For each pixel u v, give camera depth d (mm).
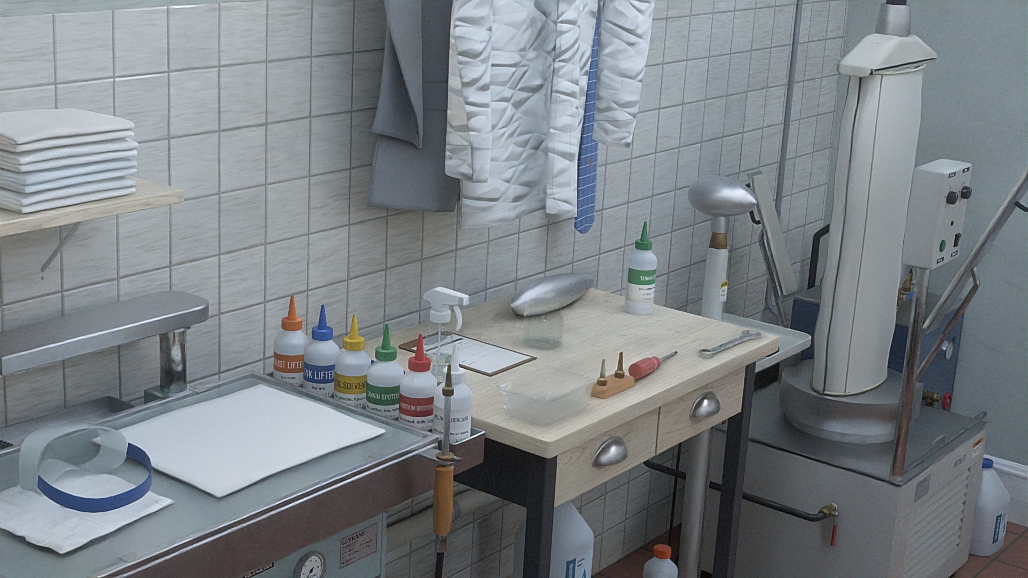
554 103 2821
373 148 2973
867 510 3669
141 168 2526
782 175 4379
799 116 4413
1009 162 4314
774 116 4289
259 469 2204
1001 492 4261
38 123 2202
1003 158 4322
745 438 3165
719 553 3235
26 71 2311
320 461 2282
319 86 2817
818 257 4724
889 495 3626
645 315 3214
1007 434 4473
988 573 4168
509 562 3684
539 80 2874
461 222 2841
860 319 3774
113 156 2253
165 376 2539
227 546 2050
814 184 4590
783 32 4224
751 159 4234
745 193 3391
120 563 1916
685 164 3950
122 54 2446
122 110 2469
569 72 2824
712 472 3919
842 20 4502
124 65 2454
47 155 2164
